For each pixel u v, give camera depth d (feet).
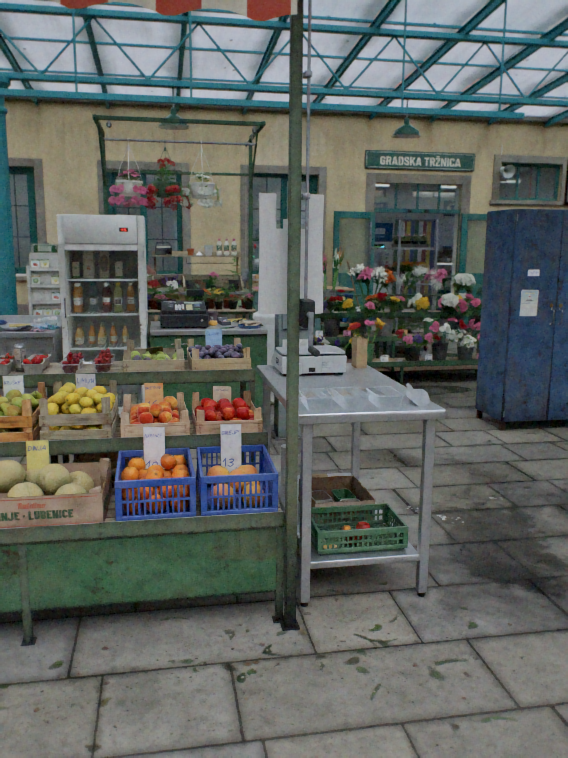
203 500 8.525
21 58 29.391
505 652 8.345
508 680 7.803
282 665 8.048
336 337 23.429
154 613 9.166
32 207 35.675
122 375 10.703
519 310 17.901
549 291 17.955
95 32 26.657
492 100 26.389
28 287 22.556
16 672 7.875
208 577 8.710
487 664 8.101
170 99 21.495
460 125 38.676
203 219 37.101
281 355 11.418
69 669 7.939
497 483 14.367
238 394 16.941
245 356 11.049
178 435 9.661
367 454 16.313
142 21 25.658
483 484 14.299
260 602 9.472
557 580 10.173
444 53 27.805
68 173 35.473
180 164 36.298
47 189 35.433
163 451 9.611
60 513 8.225
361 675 7.872
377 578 10.189
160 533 8.470
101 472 9.490
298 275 8.007
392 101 35.978
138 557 8.496
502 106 37.026
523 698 7.492
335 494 11.491
